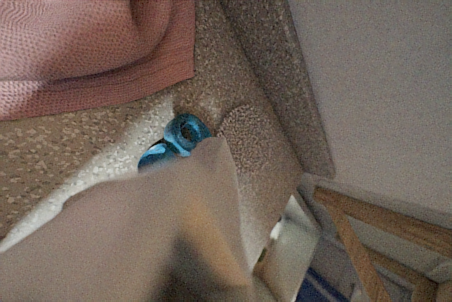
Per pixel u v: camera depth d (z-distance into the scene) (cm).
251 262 25.8
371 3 10.2
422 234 23.0
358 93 15.2
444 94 11.5
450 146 13.9
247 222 23.2
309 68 16.2
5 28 6.6
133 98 11.6
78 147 10.3
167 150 11.2
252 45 16.1
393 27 10.4
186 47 12.4
